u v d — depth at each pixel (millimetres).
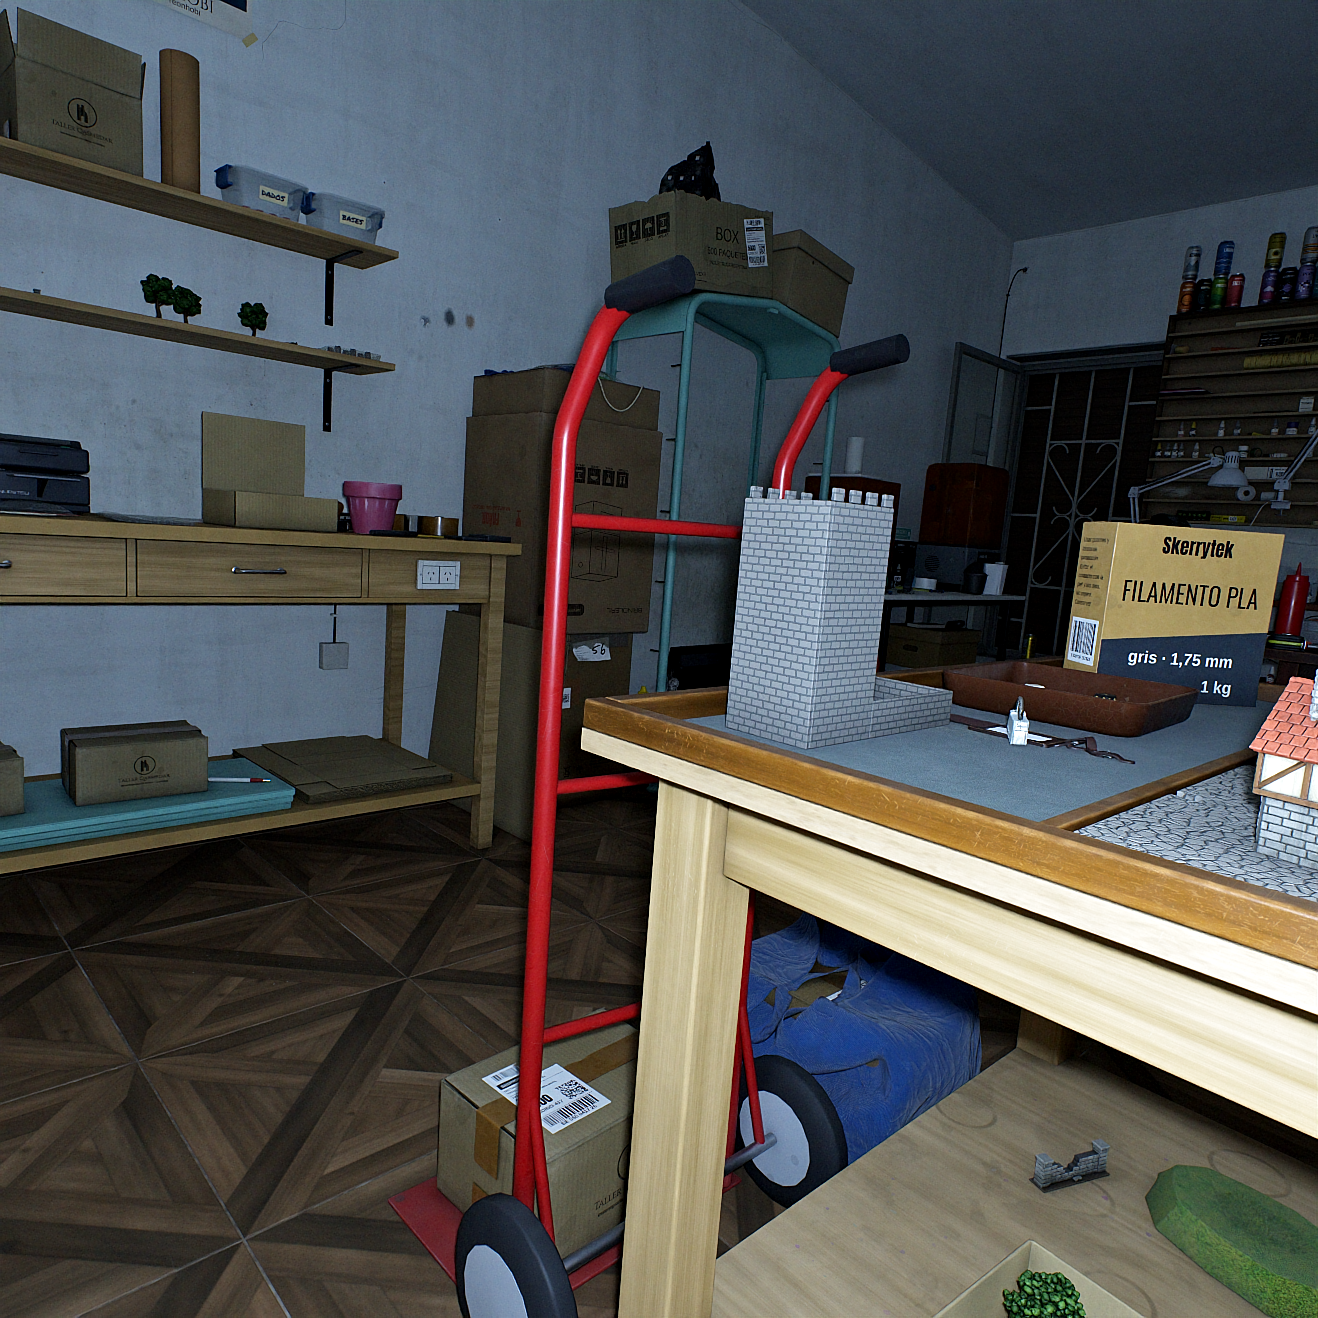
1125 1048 514
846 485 4477
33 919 1977
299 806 2237
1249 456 4386
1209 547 1075
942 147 4337
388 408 2845
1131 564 1070
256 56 2456
